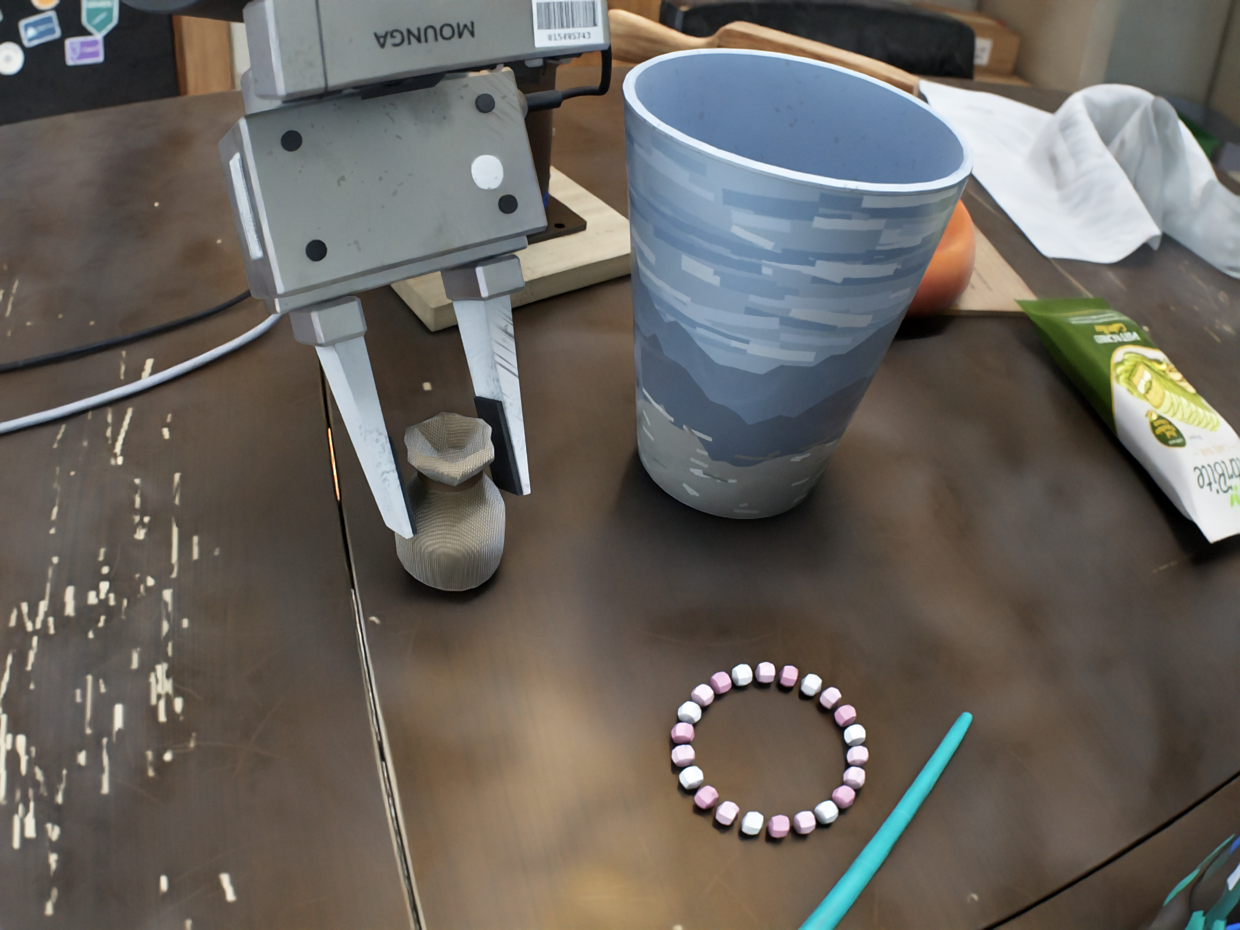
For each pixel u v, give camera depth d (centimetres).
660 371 32.1
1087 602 31.5
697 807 25.5
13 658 27.7
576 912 22.7
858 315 27.4
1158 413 37.1
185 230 50.7
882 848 23.2
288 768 25.9
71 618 29.4
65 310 44.1
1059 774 25.6
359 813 24.9
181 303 44.8
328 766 26.0
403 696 28.3
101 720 26.4
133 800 24.3
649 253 29.7
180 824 23.9
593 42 23.0
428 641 30.0
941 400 41.4
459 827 24.8
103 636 29.0
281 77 19.5
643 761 26.7
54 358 40.5
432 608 31.1
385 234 26.5
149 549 32.3
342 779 25.7
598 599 31.8
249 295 44.6
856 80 32.1
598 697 28.6
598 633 30.6
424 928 22.2
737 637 30.6
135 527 33.0
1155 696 27.7
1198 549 33.6
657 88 31.5
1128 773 25.2
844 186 23.9
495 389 30.2
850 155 33.4
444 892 23.1
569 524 34.5
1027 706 27.9
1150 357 41.1
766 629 30.9
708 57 32.5
